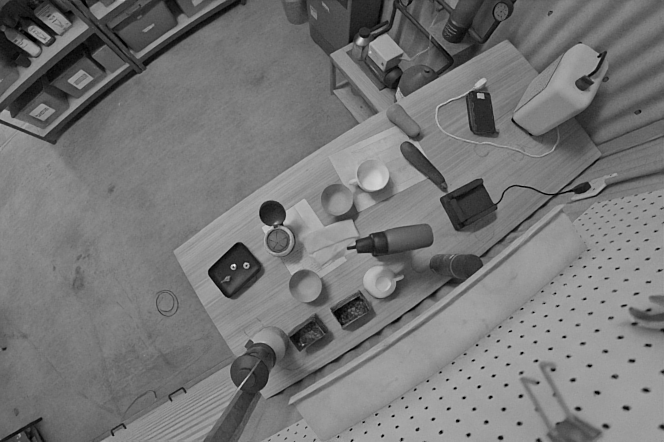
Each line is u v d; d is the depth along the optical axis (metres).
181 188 1.747
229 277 0.748
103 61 1.631
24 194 1.831
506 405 0.235
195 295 1.669
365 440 0.317
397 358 0.371
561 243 0.373
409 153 0.725
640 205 0.358
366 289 0.717
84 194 1.792
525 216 0.738
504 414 0.227
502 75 0.787
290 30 1.836
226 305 0.757
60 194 1.806
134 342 1.657
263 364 0.516
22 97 1.513
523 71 0.785
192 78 1.836
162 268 1.698
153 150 1.791
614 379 0.182
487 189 0.752
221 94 1.805
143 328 1.664
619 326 0.220
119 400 1.620
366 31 1.173
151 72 1.867
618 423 0.154
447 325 0.372
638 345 0.191
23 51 1.378
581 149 0.749
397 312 0.732
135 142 1.808
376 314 0.734
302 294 0.733
